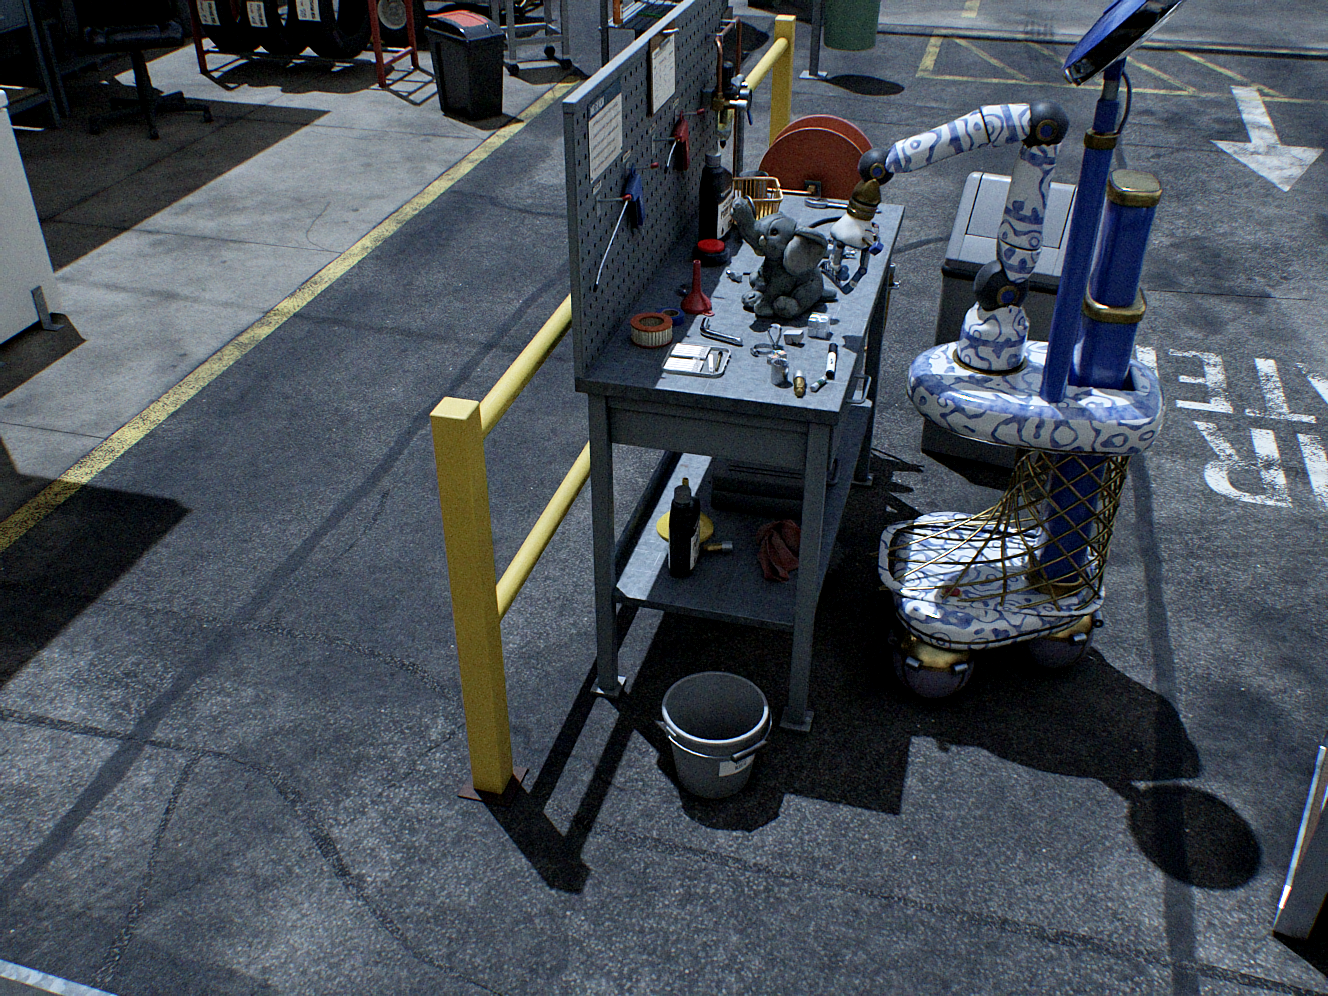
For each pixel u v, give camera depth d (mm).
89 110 7143
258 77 7727
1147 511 3689
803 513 2608
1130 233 2462
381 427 4118
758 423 2532
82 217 5725
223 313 4856
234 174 6217
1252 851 2619
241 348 4607
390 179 6150
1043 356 2743
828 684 3060
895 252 5358
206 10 7503
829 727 2934
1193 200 5872
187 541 3576
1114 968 2380
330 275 5168
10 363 4505
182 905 2513
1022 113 2425
